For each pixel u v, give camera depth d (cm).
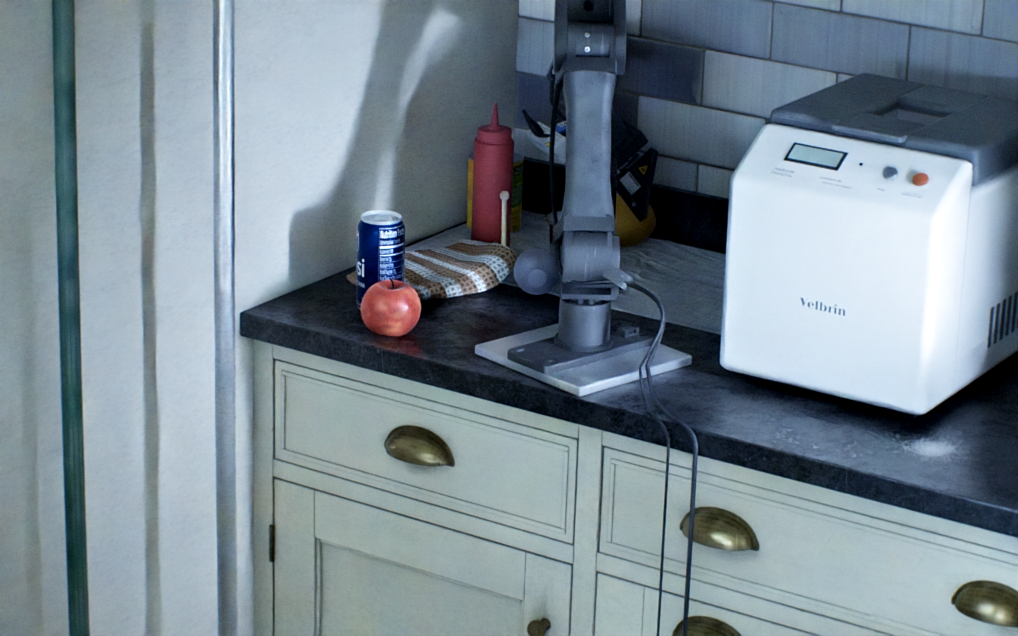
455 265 351.1
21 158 298.8
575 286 323.6
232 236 314.6
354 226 356.7
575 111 326.3
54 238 306.3
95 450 320.2
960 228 305.2
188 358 332.0
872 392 309.6
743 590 311.3
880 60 350.8
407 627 341.4
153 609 336.1
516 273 347.0
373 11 350.4
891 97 326.3
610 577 321.0
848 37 352.5
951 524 293.9
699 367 325.0
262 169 337.1
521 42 380.6
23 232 301.5
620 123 362.0
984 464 298.1
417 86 362.5
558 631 327.3
